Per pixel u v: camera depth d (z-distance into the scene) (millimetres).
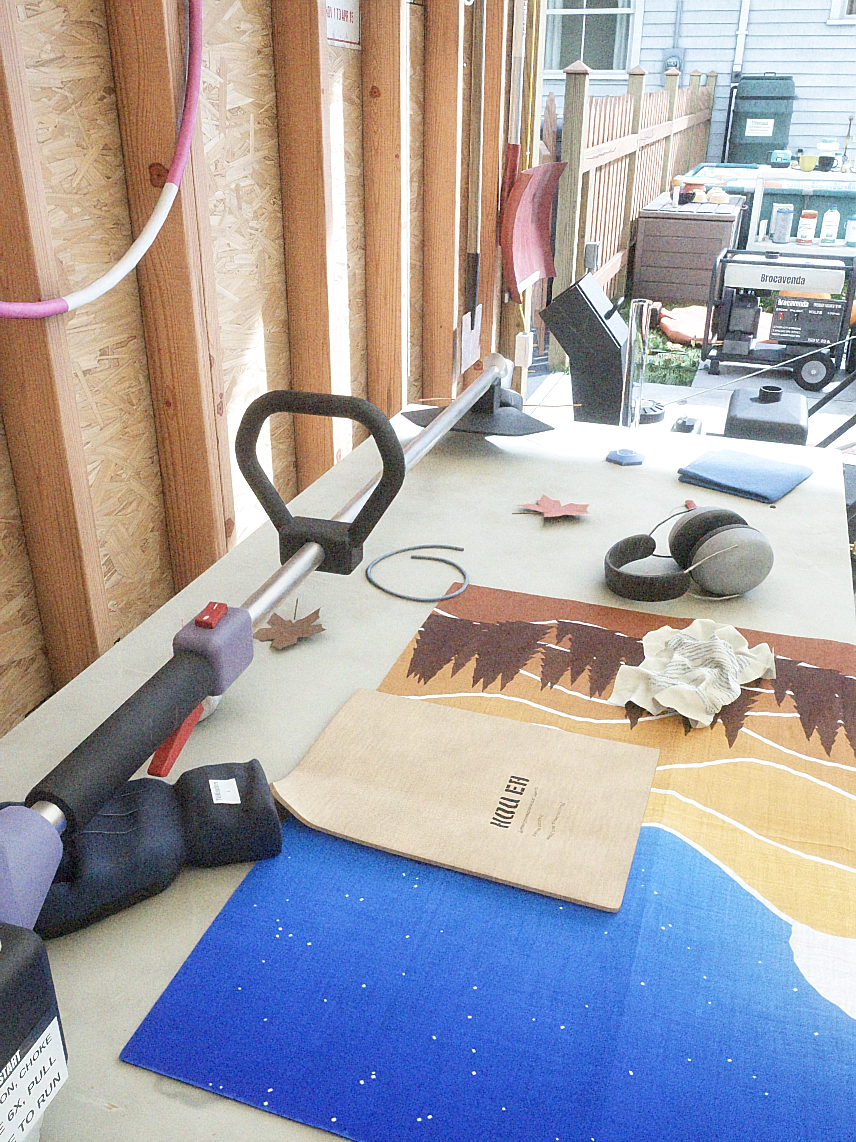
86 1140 578
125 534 1553
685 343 5380
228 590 1193
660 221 6139
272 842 770
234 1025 646
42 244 1154
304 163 1822
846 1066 618
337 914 732
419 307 2690
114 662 1046
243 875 769
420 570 1245
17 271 1159
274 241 1866
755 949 705
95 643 1374
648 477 1538
